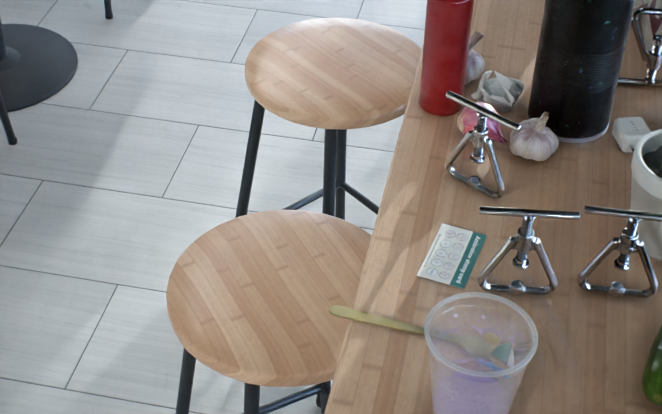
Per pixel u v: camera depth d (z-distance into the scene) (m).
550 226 1.217
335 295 1.511
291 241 1.594
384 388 1.036
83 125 2.895
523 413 1.015
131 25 3.284
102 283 2.443
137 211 2.633
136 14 3.334
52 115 2.927
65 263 2.491
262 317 1.477
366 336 1.086
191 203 2.659
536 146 1.282
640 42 1.392
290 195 2.688
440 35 1.300
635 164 1.136
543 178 1.282
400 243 1.192
